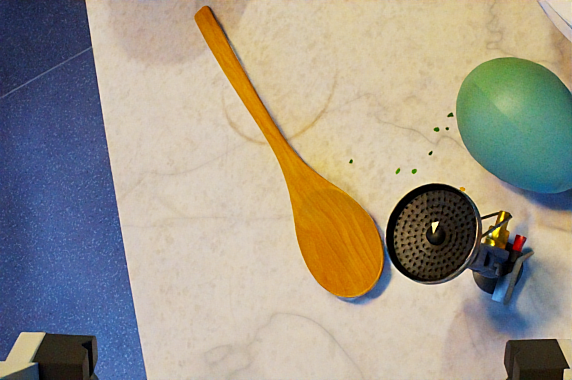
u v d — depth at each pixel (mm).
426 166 687
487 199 663
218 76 777
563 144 601
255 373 710
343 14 741
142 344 756
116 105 815
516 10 682
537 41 671
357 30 733
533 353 232
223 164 758
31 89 2034
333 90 731
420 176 688
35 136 2002
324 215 704
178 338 744
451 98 690
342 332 688
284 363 702
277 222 728
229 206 749
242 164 751
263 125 732
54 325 1883
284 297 713
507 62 620
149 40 815
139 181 789
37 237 1945
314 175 706
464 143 632
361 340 681
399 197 691
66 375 227
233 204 747
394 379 665
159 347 749
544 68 621
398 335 670
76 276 1884
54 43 2033
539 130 600
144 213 781
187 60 794
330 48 739
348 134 718
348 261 692
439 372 653
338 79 731
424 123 695
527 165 605
